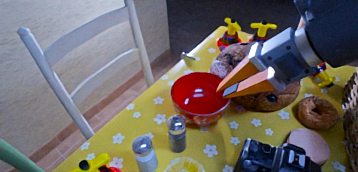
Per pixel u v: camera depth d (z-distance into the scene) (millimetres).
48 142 1178
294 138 369
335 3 203
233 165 362
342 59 211
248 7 2587
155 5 1475
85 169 267
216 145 394
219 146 392
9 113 935
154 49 1676
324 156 338
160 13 1556
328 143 378
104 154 291
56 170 368
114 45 1318
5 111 919
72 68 1136
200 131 418
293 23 2246
